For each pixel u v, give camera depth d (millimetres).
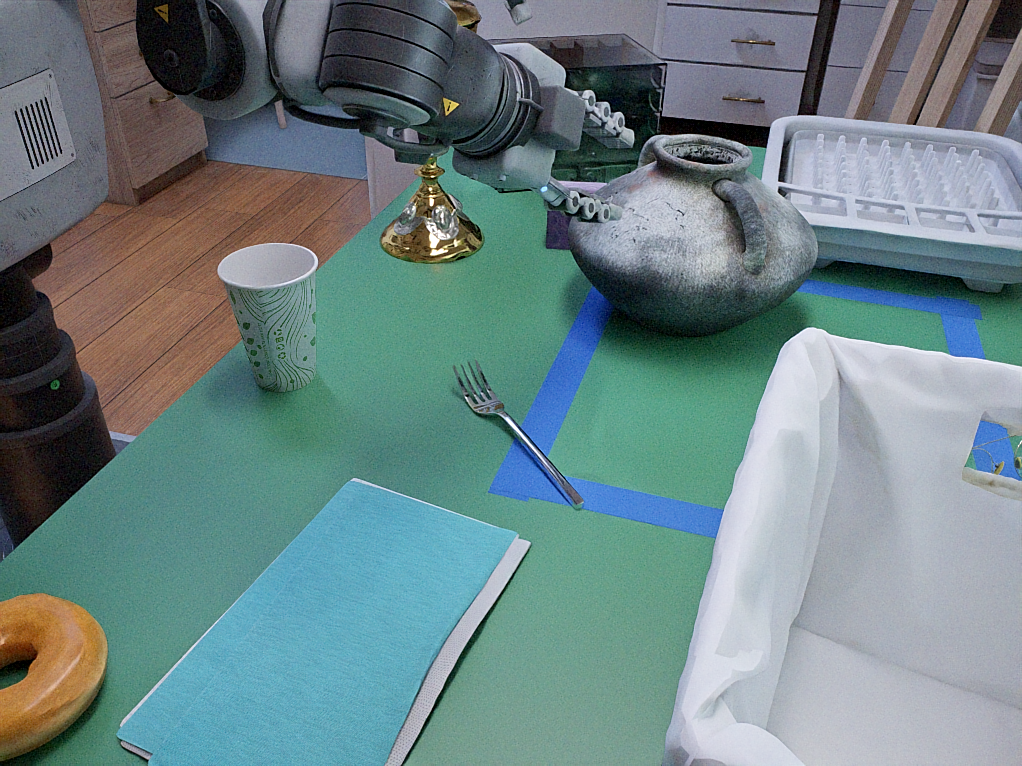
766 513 340
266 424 714
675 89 3233
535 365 791
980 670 475
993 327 857
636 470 673
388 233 980
